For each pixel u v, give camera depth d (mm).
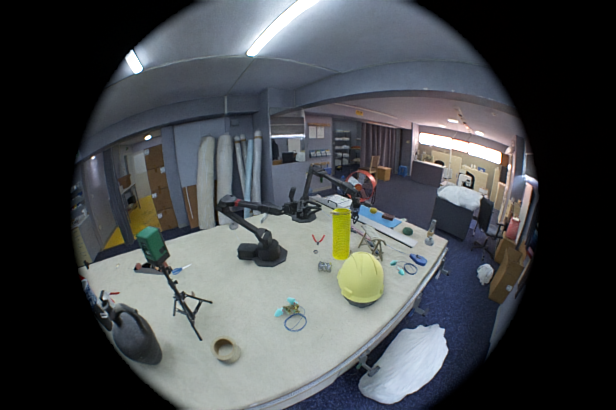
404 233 1161
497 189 3332
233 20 552
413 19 409
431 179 5241
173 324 513
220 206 862
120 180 3143
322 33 852
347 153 8661
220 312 632
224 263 942
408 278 778
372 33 751
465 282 1463
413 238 1111
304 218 1418
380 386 553
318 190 4808
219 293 733
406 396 565
